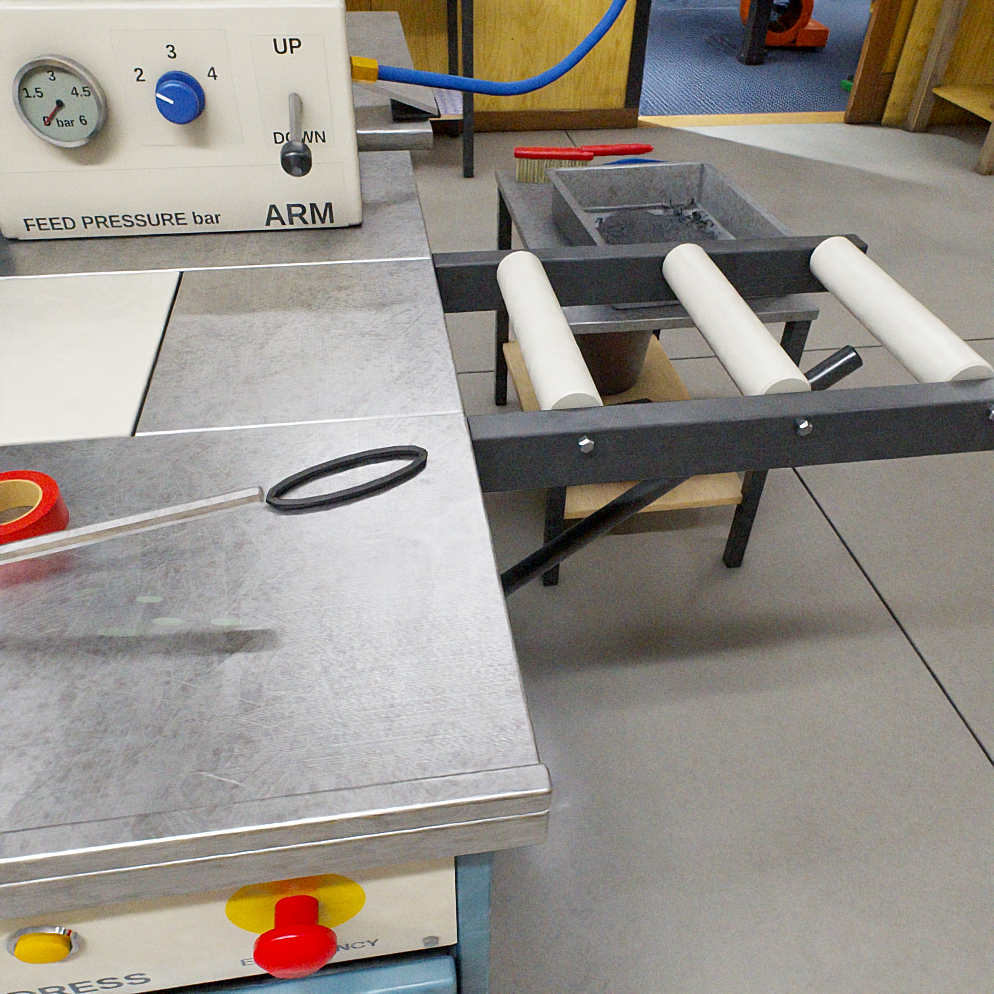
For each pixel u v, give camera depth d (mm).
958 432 627
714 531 1778
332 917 434
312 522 485
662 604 1615
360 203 798
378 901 431
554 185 1493
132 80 700
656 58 4959
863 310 733
